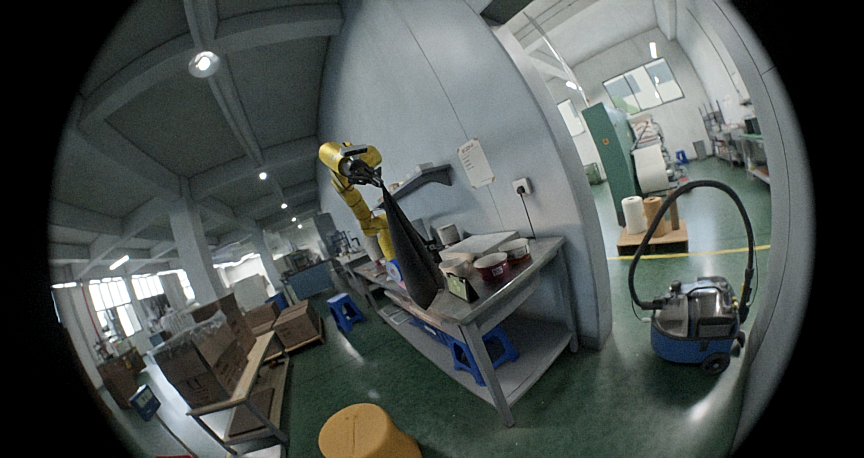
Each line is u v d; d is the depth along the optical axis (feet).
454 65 3.457
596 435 1.533
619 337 3.069
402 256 1.941
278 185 24.038
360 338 7.469
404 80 4.824
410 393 3.989
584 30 10.371
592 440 1.490
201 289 10.825
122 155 3.286
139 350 8.645
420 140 5.382
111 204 4.727
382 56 5.075
